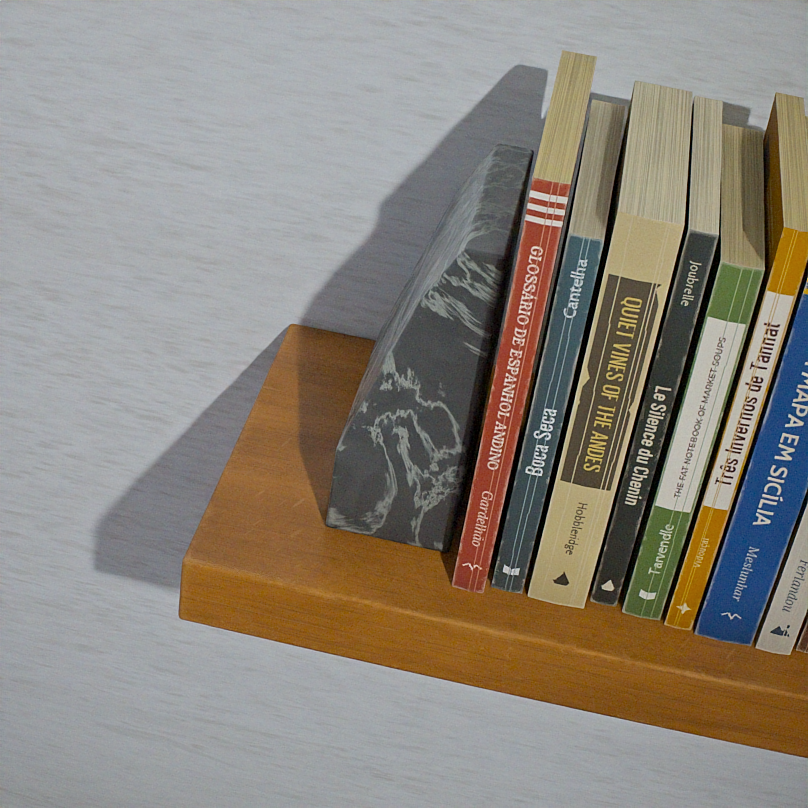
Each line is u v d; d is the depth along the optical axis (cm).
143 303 87.1
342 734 101.3
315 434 77.4
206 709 103.0
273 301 85.0
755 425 61.8
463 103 76.3
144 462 93.1
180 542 95.7
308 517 72.3
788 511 63.3
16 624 103.0
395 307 74.5
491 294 63.2
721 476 63.4
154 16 77.7
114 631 101.2
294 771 104.2
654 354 62.7
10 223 86.3
